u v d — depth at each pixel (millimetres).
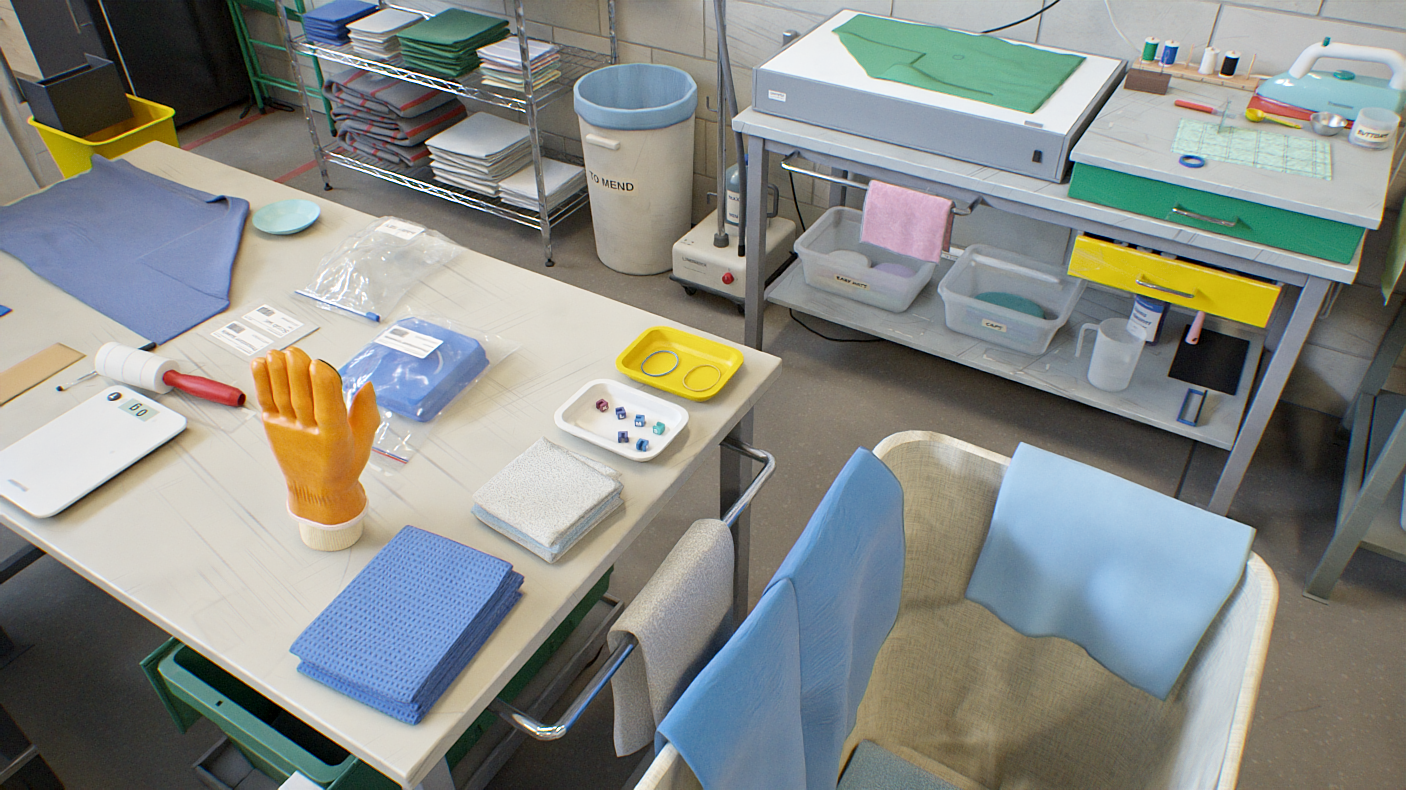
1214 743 1133
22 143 2076
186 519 1280
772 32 2984
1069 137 2114
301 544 1246
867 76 2377
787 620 1187
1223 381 2515
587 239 3484
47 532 1265
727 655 1106
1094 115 2279
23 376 1510
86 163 3387
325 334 1589
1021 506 1353
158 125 3423
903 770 1715
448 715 1058
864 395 2815
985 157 2236
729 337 3033
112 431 1386
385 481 1331
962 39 2545
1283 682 2082
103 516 1286
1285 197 1905
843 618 1302
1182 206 2021
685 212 3240
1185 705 1389
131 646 2177
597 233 3287
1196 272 2080
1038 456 1357
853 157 2342
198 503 1302
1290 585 2279
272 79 4171
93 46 3817
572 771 1941
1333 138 2099
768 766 1215
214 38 4154
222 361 1537
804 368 2912
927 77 2335
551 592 1184
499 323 1608
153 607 1172
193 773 1945
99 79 3432
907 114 2277
